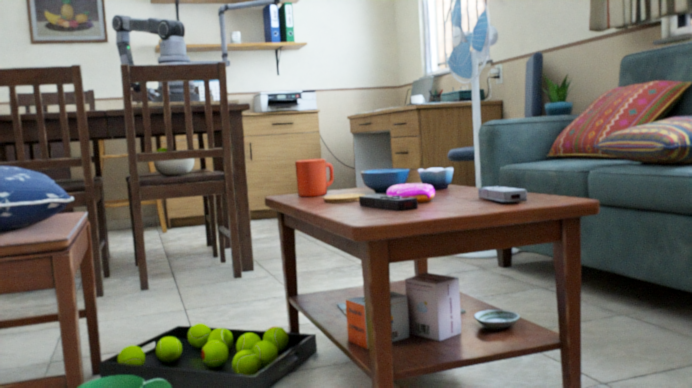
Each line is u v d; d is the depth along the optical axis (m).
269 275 2.835
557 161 2.437
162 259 3.434
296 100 4.946
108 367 1.630
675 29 2.774
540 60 3.297
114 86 4.837
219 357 1.632
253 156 4.846
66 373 1.177
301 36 5.244
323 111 5.337
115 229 4.898
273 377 1.544
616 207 1.981
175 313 2.284
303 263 3.063
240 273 2.820
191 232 4.465
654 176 1.796
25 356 1.899
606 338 1.725
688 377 1.433
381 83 5.476
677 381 1.415
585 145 2.397
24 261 1.150
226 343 1.747
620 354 1.600
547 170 2.256
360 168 5.076
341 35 5.345
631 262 1.927
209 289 2.634
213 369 1.641
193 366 1.673
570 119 2.679
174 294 2.585
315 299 1.772
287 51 5.216
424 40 5.053
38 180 1.292
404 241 1.165
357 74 5.407
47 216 1.284
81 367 1.187
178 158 2.735
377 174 1.677
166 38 2.961
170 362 1.716
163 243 4.024
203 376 1.521
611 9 2.851
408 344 1.341
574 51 3.344
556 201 1.265
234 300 2.419
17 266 1.147
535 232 1.247
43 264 1.160
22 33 4.629
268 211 4.976
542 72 3.615
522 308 2.062
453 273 2.638
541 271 2.568
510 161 2.593
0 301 2.666
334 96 5.358
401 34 5.383
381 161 5.126
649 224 1.846
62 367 1.778
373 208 1.352
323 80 5.321
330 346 1.809
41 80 2.502
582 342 1.706
